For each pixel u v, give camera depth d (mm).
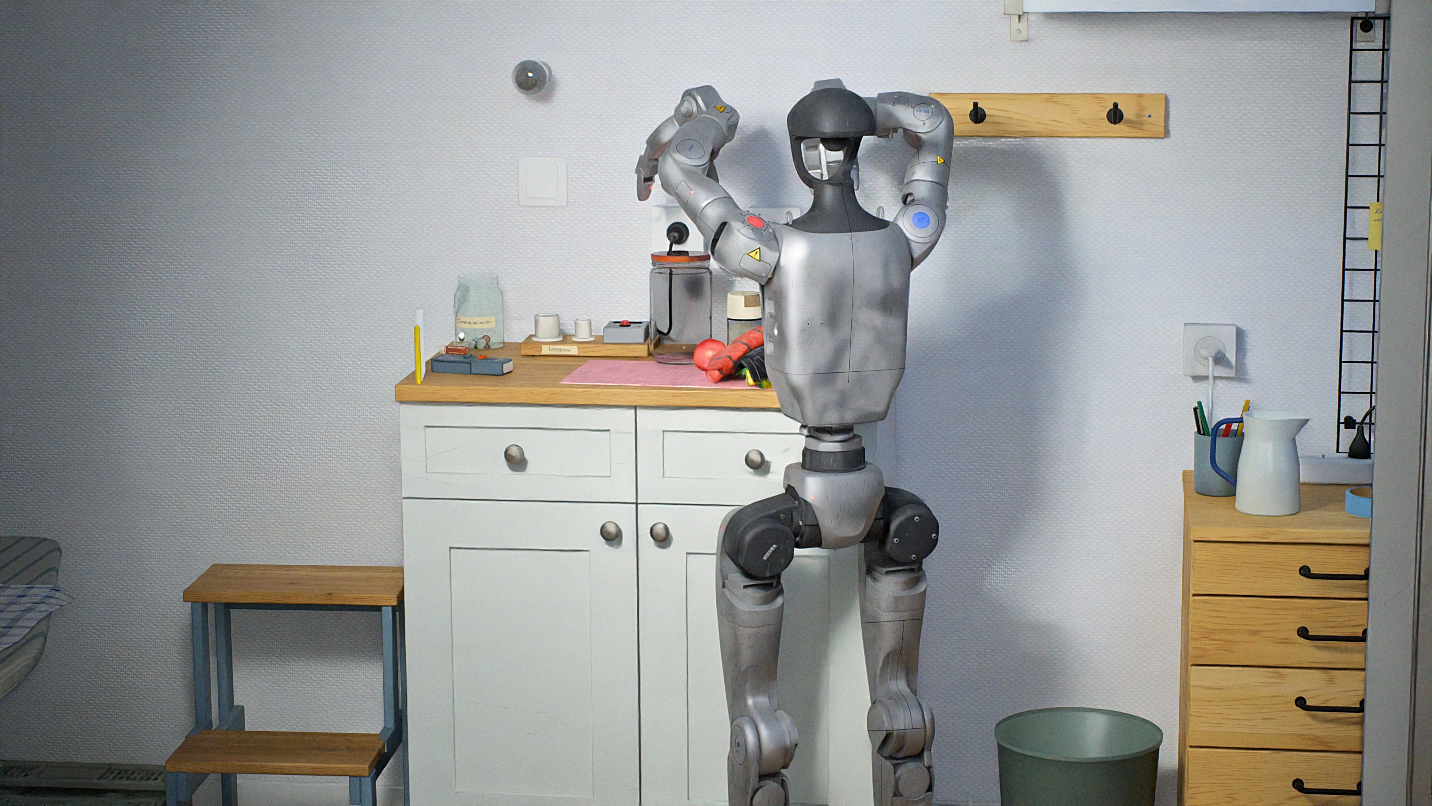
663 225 4793
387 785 5075
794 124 4200
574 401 4472
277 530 5018
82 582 5082
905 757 4425
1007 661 4895
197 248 4941
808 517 4252
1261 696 4431
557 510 4530
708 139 4323
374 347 4933
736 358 4447
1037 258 4759
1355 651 4399
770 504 4273
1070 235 4745
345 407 4960
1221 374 4726
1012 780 4545
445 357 4614
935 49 4716
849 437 4272
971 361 4806
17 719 5147
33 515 5071
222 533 5032
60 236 4968
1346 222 4663
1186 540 4631
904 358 4252
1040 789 4503
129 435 5020
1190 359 4728
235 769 4647
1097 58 4686
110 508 5050
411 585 4584
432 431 4540
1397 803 3138
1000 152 4734
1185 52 4666
